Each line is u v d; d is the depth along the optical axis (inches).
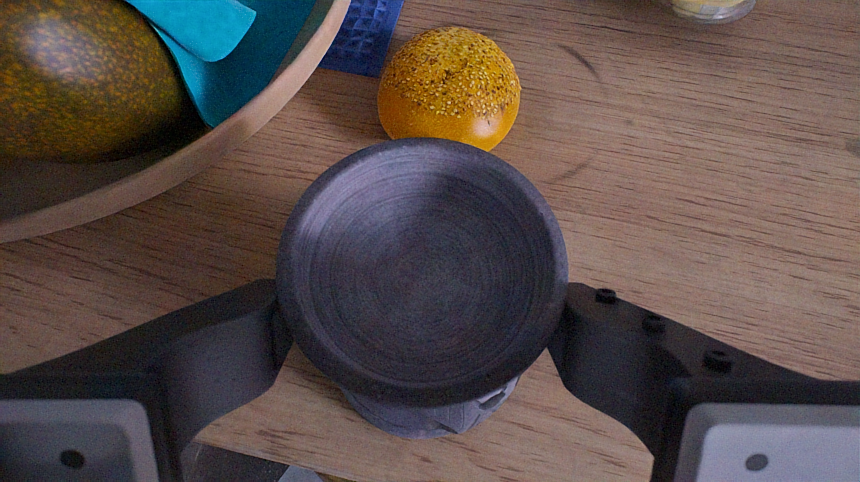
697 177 10.05
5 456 2.40
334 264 5.39
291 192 9.71
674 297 8.96
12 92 5.47
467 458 7.76
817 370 8.47
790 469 2.48
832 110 10.84
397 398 4.36
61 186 7.86
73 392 2.56
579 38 11.61
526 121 10.56
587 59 11.34
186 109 7.39
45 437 2.37
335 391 8.15
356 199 5.63
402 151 5.49
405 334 5.19
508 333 5.03
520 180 5.33
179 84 7.06
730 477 2.50
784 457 2.46
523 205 5.34
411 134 9.39
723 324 8.77
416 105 9.22
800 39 11.71
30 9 5.29
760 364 3.66
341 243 5.50
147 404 2.55
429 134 9.26
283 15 9.26
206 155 6.82
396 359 4.96
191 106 7.49
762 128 10.60
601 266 9.18
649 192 9.88
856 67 11.37
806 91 11.05
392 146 5.48
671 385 2.75
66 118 5.93
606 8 12.04
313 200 5.18
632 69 11.24
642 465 7.78
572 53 11.38
